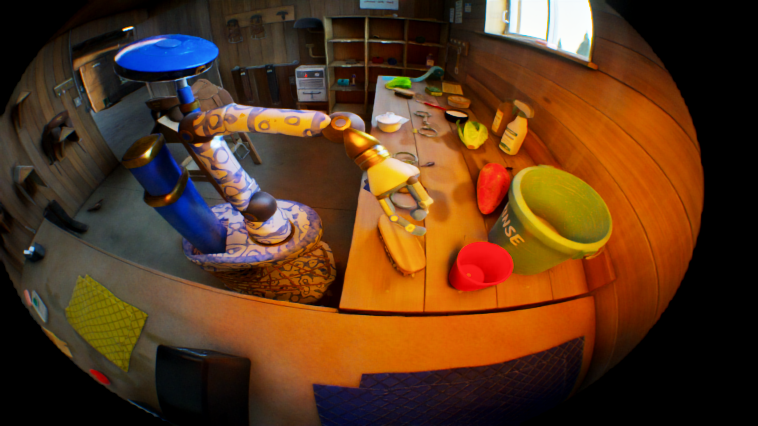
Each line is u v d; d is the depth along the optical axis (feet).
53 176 4.329
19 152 2.495
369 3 5.774
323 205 5.865
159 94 8.536
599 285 1.103
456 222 1.904
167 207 1.894
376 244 1.773
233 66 8.313
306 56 7.900
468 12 3.786
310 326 1.280
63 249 1.494
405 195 2.153
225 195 2.202
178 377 0.522
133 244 4.780
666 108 0.480
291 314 1.344
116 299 1.217
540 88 2.262
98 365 0.543
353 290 1.489
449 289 1.453
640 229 0.885
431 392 0.809
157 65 1.222
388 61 7.133
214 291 1.442
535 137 2.489
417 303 1.391
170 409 0.292
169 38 1.373
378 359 1.083
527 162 2.539
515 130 2.391
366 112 8.772
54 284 1.095
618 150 1.188
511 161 2.547
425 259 1.497
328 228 5.344
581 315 1.050
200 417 0.316
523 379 0.727
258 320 1.295
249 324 1.265
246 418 0.579
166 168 1.786
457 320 1.260
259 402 0.764
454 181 2.285
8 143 1.756
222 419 0.403
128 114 12.683
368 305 1.399
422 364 1.027
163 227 5.272
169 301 1.324
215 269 2.765
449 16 5.248
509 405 0.537
